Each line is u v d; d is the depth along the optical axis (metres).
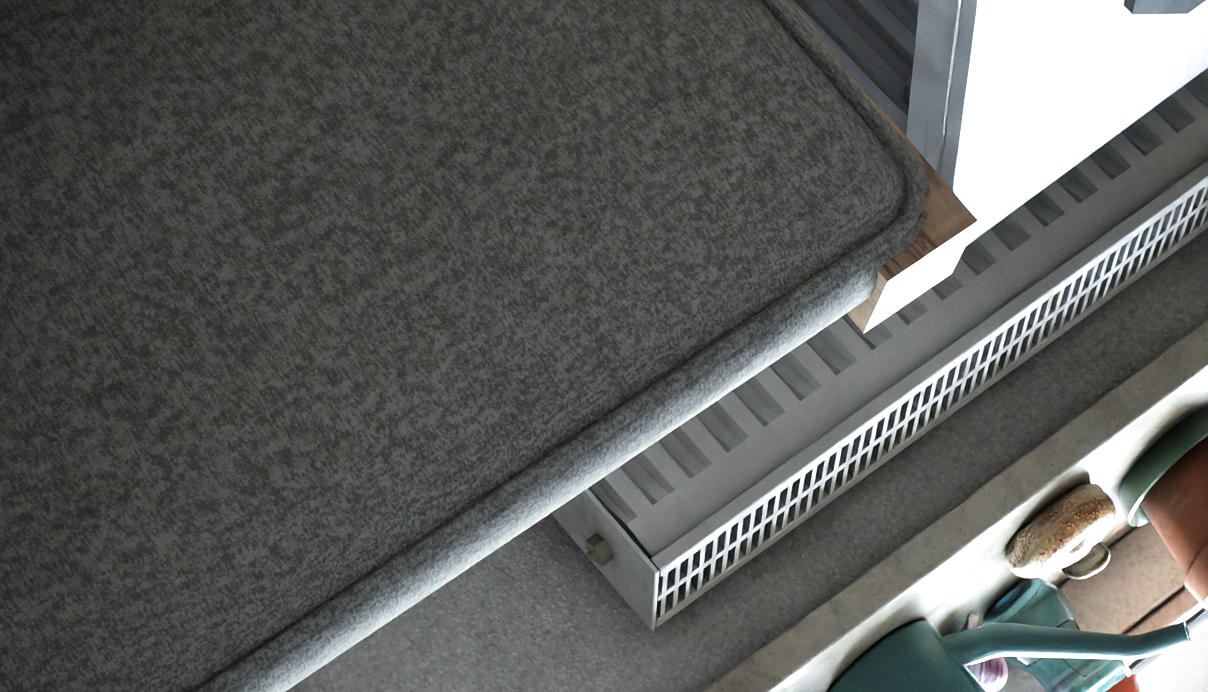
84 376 0.834
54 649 0.808
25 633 0.808
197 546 0.821
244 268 0.852
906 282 0.911
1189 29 2.216
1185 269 2.443
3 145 0.861
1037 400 2.388
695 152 0.891
